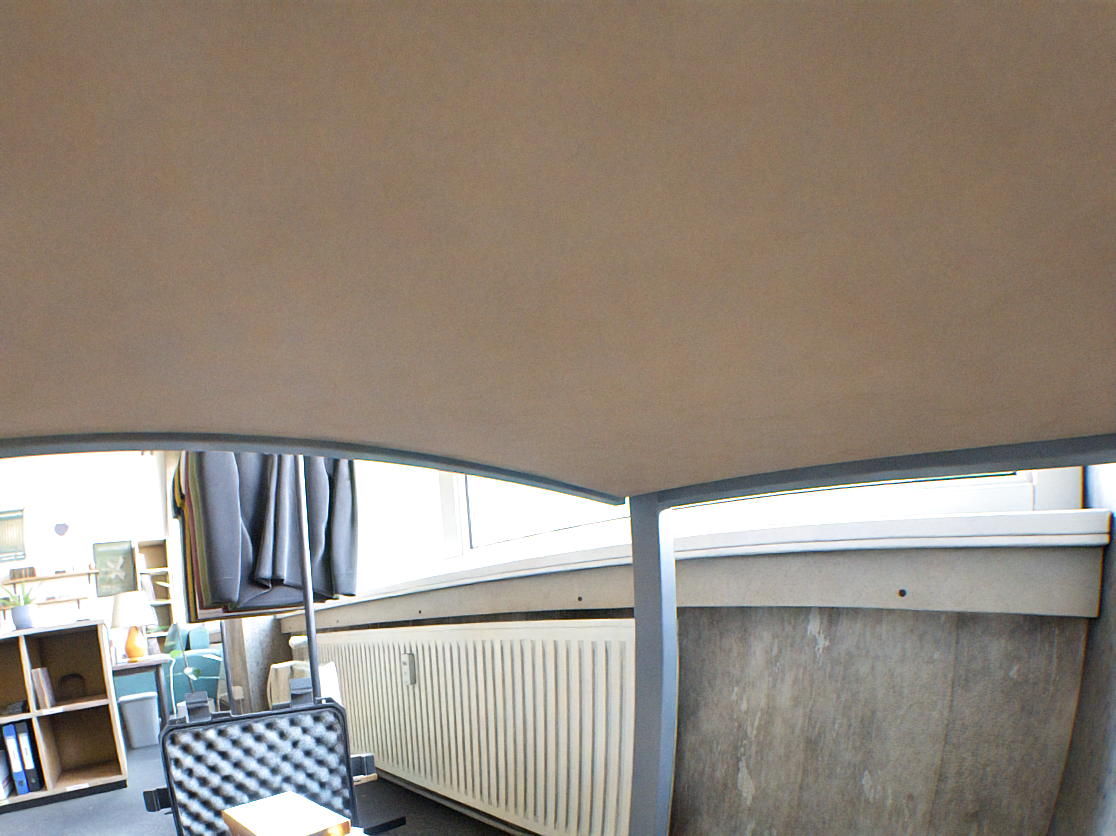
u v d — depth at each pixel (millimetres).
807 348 160
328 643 1950
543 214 108
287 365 202
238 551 1218
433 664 1365
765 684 734
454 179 95
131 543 4833
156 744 2966
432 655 1361
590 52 53
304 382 222
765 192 82
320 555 1379
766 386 207
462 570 1259
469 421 294
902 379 161
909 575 467
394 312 166
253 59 53
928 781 513
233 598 1233
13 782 1978
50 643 2045
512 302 160
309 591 1223
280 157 82
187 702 948
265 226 108
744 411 246
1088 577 277
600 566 908
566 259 130
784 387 204
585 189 95
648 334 176
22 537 4150
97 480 4492
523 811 1157
